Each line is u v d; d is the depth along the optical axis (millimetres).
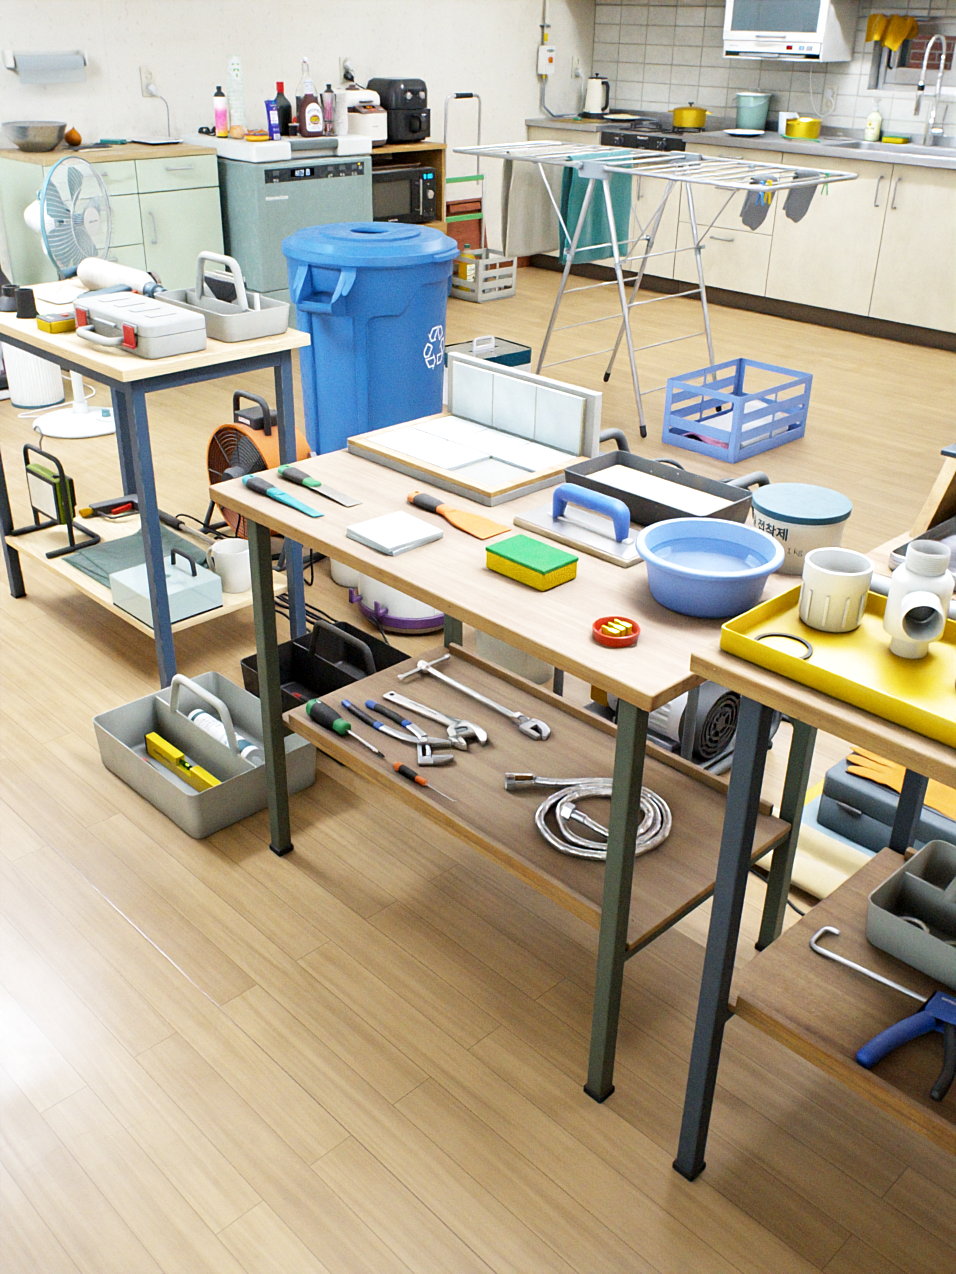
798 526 1604
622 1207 1577
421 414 4086
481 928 2054
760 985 1527
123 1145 1651
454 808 1889
